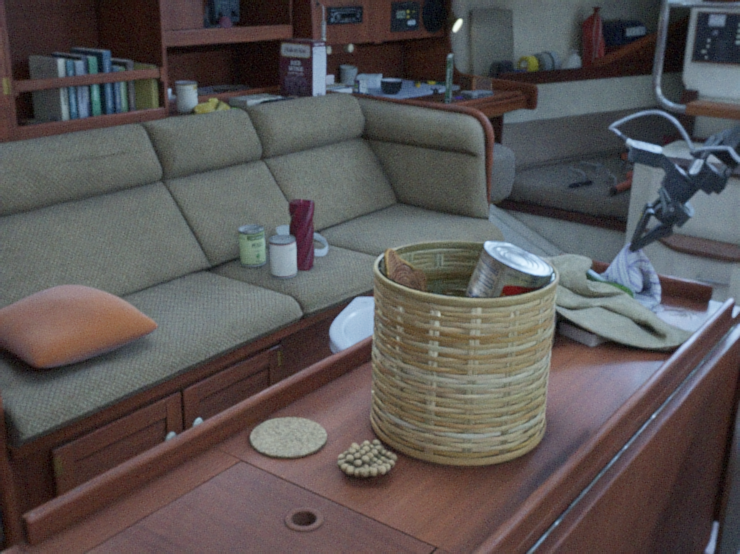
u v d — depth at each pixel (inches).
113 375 76.94
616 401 44.82
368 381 46.38
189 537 33.37
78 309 77.04
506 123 169.37
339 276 101.78
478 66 174.67
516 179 159.76
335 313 102.17
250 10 147.07
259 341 92.25
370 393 45.06
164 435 84.33
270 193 114.45
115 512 34.79
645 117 194.28
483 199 125.86
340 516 34.87
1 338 76.20
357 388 45.57
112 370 77.30
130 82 115.44
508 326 36.54
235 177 111.98
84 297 78.49
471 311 35.97
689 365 49.35
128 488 36.03
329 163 125.54
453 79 176.75
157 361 80.42
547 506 35.07
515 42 183.02
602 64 187.75
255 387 94.06
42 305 77.47
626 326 52.35
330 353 105.02
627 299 55.00
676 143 144.76
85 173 94.60
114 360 78.52
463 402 37.36
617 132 54.58
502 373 37.09
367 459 37.49
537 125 173.75
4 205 87.66
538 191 156.10
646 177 129.22
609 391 45.88
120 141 99.15
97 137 97.51
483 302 35.77
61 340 73.85
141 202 100.01
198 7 125.82
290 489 36.60
